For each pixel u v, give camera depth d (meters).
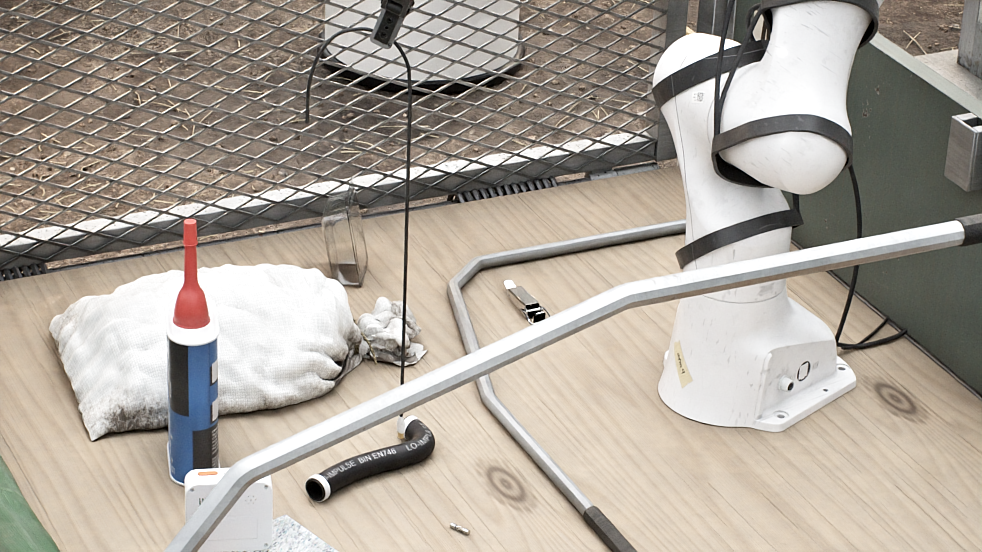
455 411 2.789
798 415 2.798
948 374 2.907
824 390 2.849
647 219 3.215
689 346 2.780
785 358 2.785
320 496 2.623
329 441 1.510
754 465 2.719
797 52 2.617
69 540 2.541
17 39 4.996
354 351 2.868
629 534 2.594
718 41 2.711
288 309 2.784
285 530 2.570
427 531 2.583
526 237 3.157
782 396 2.808
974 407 2.845
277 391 2.753
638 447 2.741
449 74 4.858
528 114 4.801
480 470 2.687
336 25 3.058
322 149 4.628
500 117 4.777
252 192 4.463
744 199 2.716
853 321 3.006
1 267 3.007
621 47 5.097
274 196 3.146
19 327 2.907
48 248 3.026
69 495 2.611
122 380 2.723
